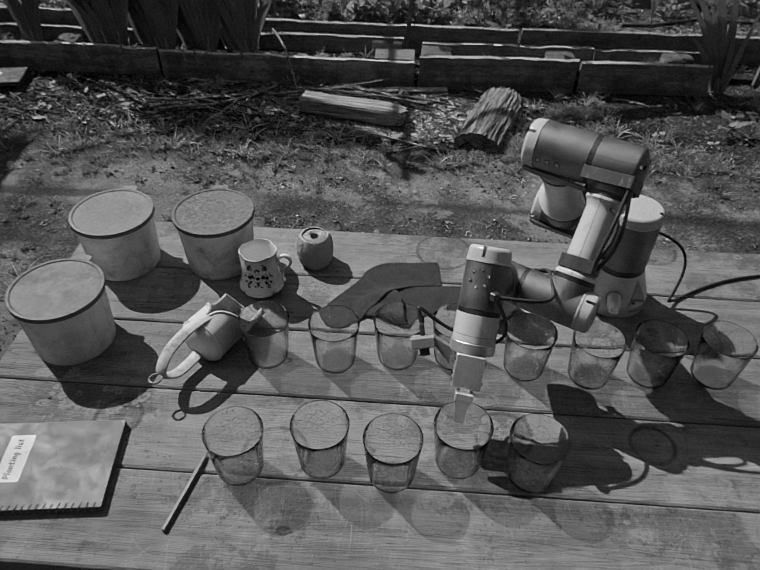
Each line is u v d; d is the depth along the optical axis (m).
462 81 3.680
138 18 3.721
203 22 3.643
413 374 1.107
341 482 0.955
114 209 1.246
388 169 3.070
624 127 3.419
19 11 3.706
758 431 1.031
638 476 0.967
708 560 0.873
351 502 0.928
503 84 3.684
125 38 3.736
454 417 0.937
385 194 2.917
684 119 3.495
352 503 0.927
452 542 0.886
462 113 3.495
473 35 3.943
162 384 1.082
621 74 3.629
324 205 2.849
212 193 1.292
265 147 3.124
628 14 4.382
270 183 2.977
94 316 1.077
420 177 3.023
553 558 0.871
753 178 3.051
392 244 1.373
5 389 1.069
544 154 0.964
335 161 3.106
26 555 0.863
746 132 3.393
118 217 1.227
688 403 1.070
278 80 3.746
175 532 0.890
